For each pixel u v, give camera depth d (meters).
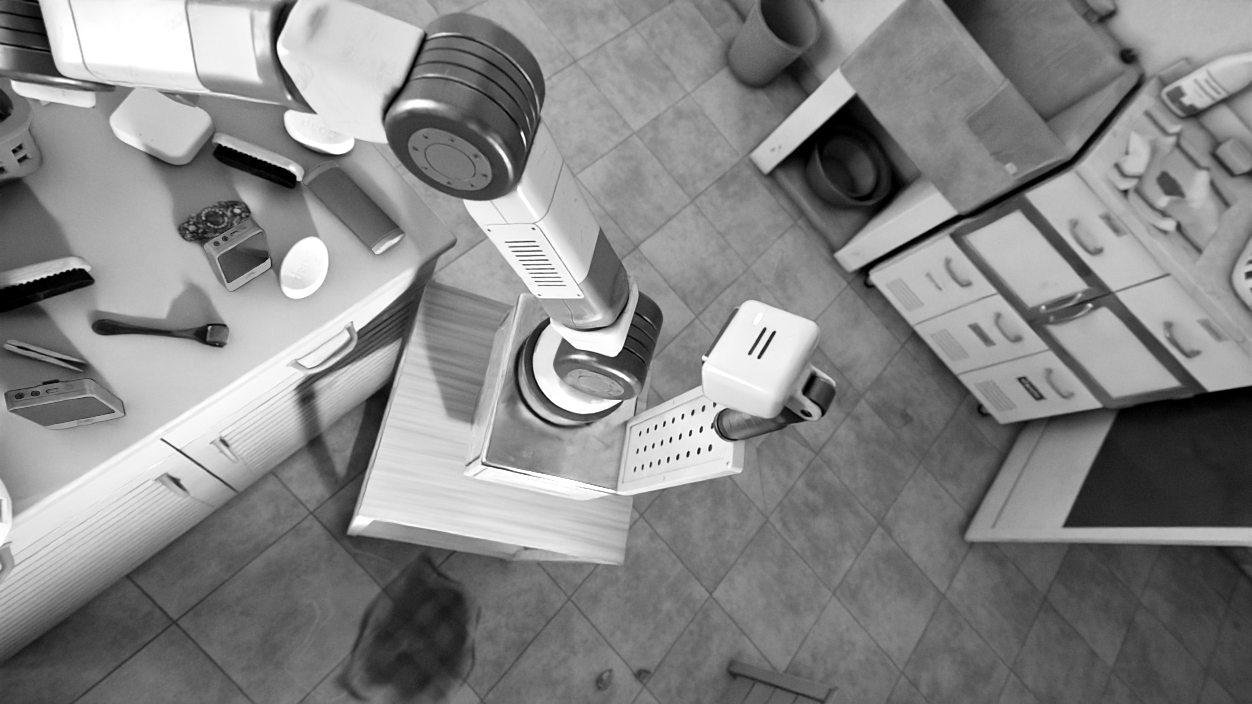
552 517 1.114
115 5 0.486
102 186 0.918
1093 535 2.132
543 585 1.909
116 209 0.916
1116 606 2.713
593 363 0.744
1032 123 1.892
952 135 2.041
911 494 2.504
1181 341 2.051
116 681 1.534
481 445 0.886
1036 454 2.616
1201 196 1.986
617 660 1.933
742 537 2.191
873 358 2.621
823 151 2.609
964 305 2.427
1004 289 2.284
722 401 0.539
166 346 0.892
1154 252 1.926
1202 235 1.985
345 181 1.014
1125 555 2.810
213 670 1.594
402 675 1.723
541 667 1.851
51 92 0.626
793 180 2.657
